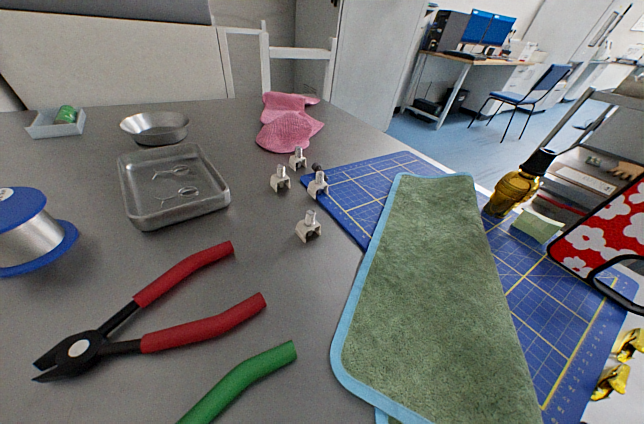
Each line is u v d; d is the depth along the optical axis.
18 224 0.151
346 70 1.668
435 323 0.160
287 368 0.138
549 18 3.371
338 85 1.712
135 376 0.128
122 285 0.166
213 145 0.337
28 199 0.166
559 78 2.431
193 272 0.179
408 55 1.881
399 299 0.173
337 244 0.216
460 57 2.386
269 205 0.248
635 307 0.188
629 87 0.873
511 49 3.149
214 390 0.117
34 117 0.346
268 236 0.215
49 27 0.364
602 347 0.163
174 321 0.151
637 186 0.168
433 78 3.089
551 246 0.221
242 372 0.124
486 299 0.166
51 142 0.299
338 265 0.198
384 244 0.212
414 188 0.290
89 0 0.376
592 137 1.442
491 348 0.141
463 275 0.184
